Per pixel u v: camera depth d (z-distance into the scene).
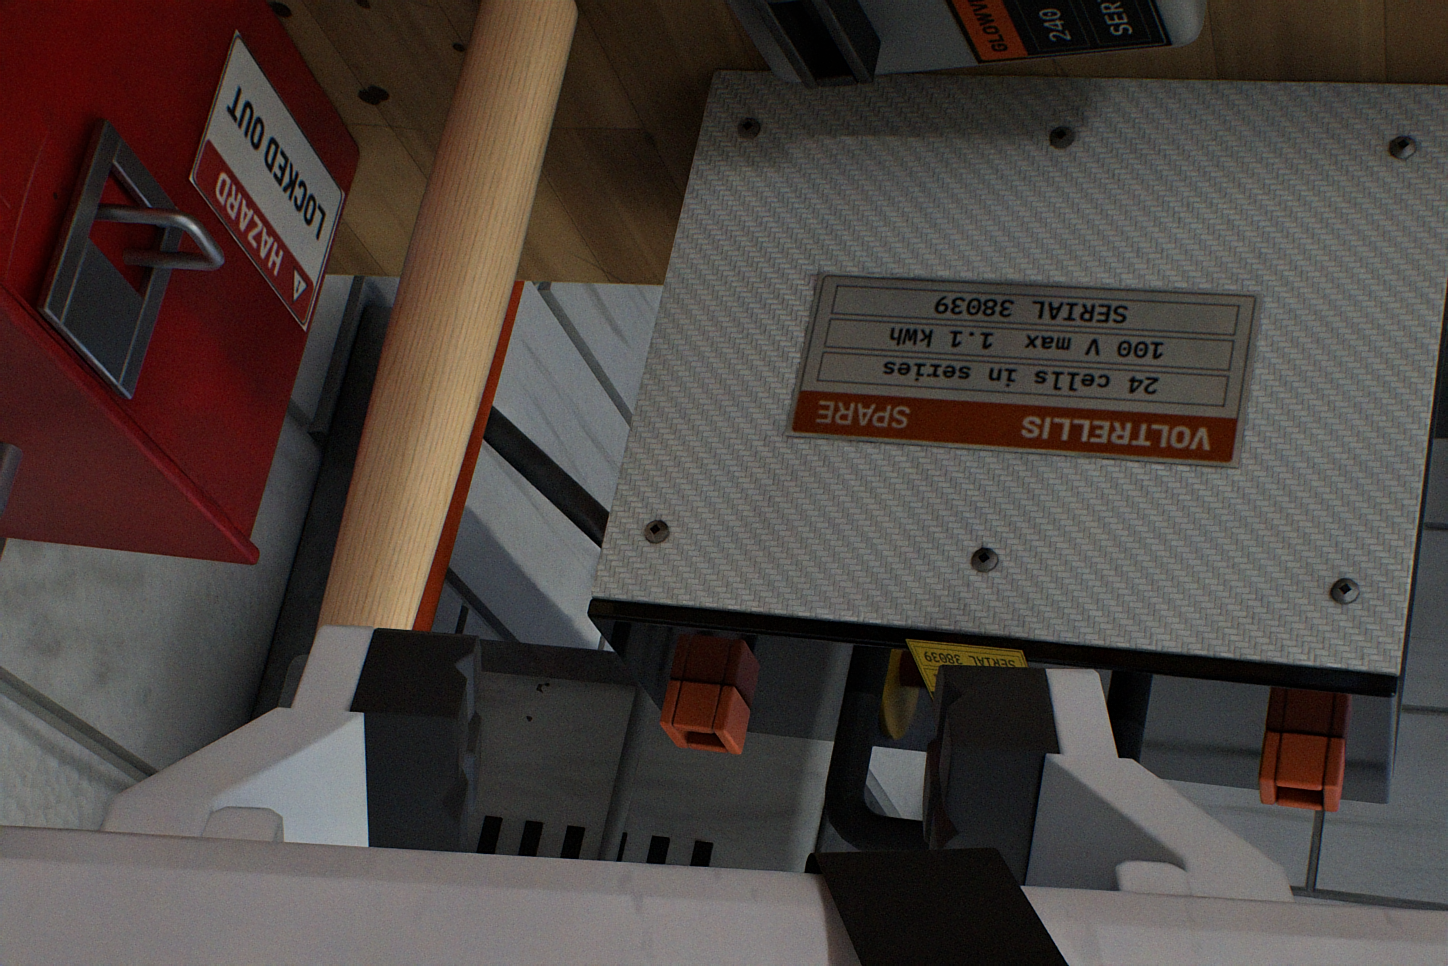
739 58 0.647
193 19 0.627
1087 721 0.199
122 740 0.997
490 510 1.323
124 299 0.599
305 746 0.188
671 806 0.978
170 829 0.175
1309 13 0.578
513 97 0.614
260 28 0.663
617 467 1.497
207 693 1.058
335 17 0.669
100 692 0.978
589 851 0.982
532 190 0.614
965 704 0.201
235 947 0.151
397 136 0.726
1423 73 0.591
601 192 0.733
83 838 0.162
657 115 0.683
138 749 1.009
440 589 1.016
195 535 0.682
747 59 0.647
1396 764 2.235
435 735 0.195
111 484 0.655
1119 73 0.617
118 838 0.162
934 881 0.161
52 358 0.579
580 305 1.415
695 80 0.662
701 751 0.983
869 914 0.156
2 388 0.604
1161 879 0.177
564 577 1.433
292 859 0.161
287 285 0.697
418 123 0.716
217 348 0.662
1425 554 2.301
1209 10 0.585
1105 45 0.551
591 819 0.987
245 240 0.669
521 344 1.340
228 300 0.665
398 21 0.665
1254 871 0.179
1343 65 0.595
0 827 0.163
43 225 0.571
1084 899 0.162
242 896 0.156
